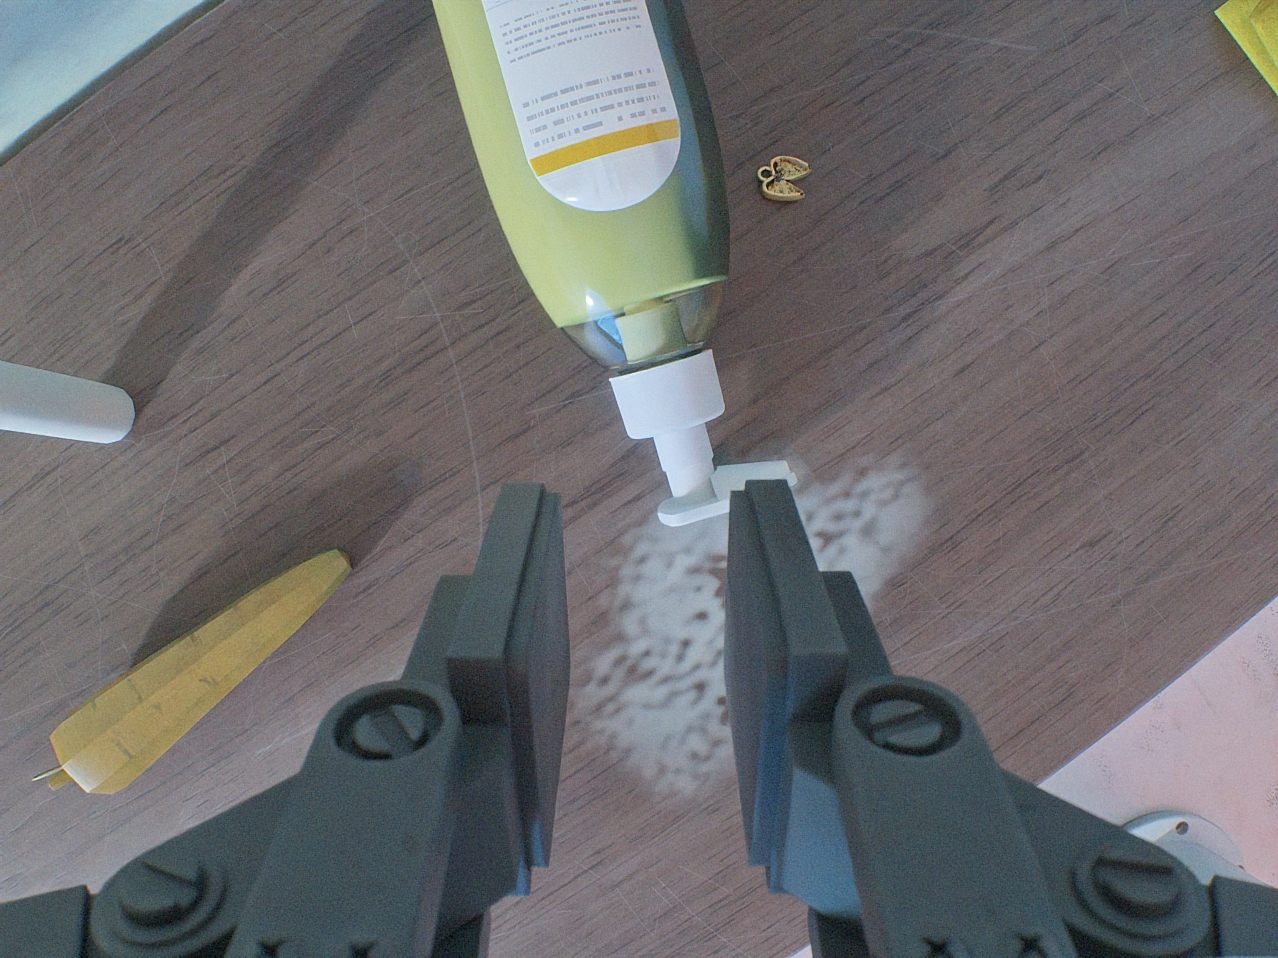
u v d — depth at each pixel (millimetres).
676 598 297
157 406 296
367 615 296
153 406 296
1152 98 303
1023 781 72
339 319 298
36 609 295
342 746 72
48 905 62
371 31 299
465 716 79
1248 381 302
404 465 297
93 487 296
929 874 57
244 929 53
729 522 113
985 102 302
